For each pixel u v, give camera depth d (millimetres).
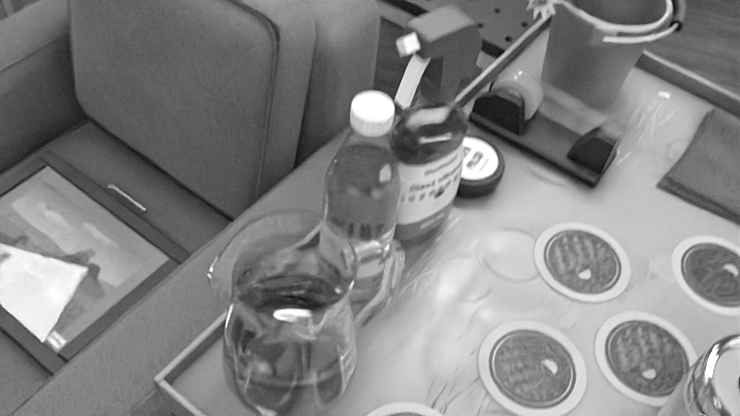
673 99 944
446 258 758
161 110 1197
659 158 875
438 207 726
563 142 854
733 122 900
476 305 726
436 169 679
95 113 1336
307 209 1116
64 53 1345
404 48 560
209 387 649
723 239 805
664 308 742
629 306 740
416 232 736
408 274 741
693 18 2557
